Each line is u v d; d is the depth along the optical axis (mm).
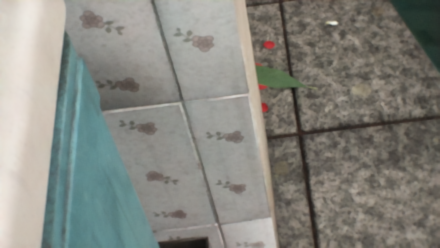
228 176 735
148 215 790
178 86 620
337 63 1219
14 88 318
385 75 1190
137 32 563
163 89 620
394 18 1262
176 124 661
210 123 662
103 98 626
